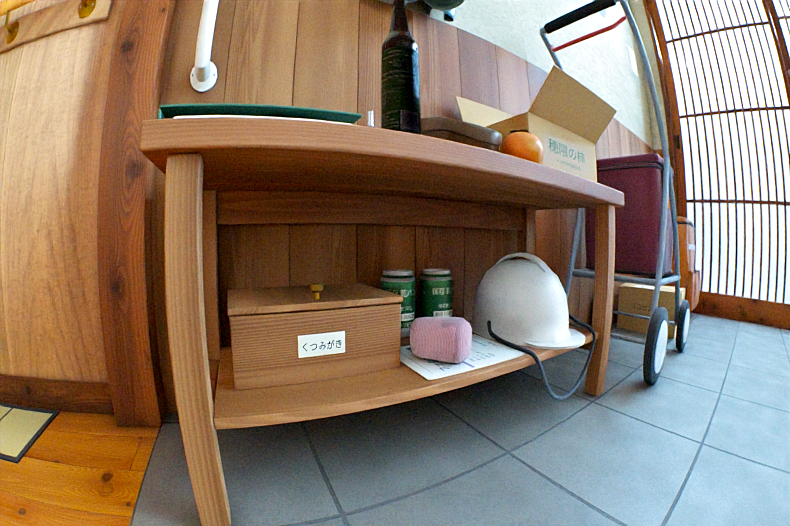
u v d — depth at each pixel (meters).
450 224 0.775
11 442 0.283
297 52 0.651
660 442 0.410
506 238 0.917
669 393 0.563
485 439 0.554
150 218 0.540
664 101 1.331
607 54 1.201
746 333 0.769
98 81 0.469
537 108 0.565
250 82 0.616
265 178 0.486
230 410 0.362
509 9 0.901
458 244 0.846
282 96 0.647
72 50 0.423
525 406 0.658
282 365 0.444
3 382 0.372
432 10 0.781
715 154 1.079
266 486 0.428
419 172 0.464
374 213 0.696
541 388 0.735
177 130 0.280
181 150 0.290
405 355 0.572
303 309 0.452
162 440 0.486
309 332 0.459
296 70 0.654
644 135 1.398
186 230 0.305
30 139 0.398
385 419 0.647
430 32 0.781
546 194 0.591
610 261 0.628
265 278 0.659
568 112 0.587
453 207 0.776
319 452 0.529
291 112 0.355
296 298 0.488
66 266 0.471
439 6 0.714
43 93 0.401
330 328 0.472
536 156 0.513
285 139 0.327
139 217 0.496
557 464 0.447
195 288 0.312
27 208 0.411
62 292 0.468
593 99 0.569
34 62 0.372
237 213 0.585
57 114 0.429
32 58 0.366
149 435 0.489
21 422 0.349
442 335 0.509
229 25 0.583
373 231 0.749
